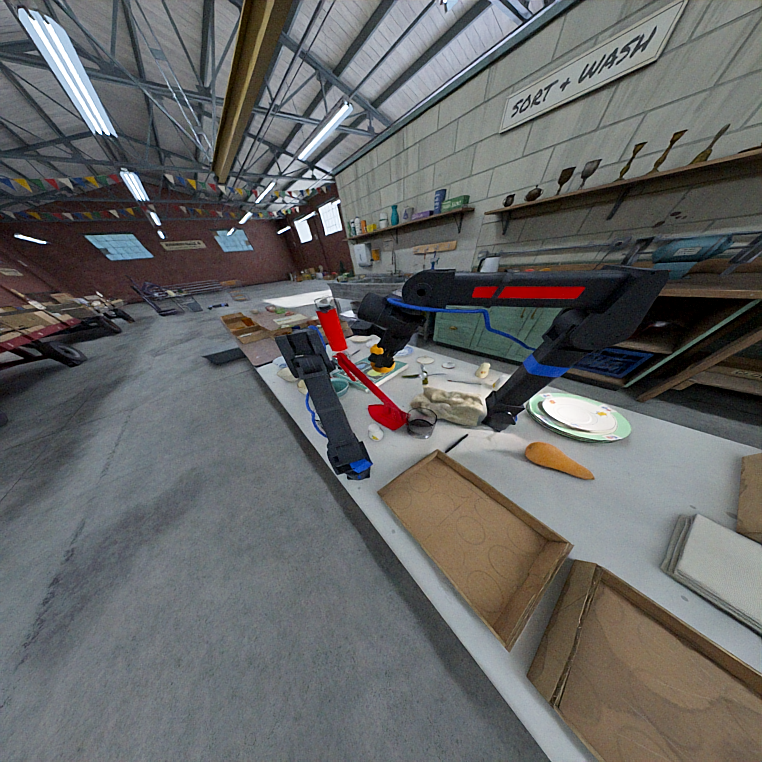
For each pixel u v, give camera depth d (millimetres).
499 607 258
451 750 467
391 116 5886
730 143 909
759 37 768
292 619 667
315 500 995
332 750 481
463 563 297
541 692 193
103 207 11026
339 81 4907
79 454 1458
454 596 272
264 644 628
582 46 1006
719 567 256
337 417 374
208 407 1807
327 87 5122
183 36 4379
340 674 568
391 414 574
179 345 3648
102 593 775
